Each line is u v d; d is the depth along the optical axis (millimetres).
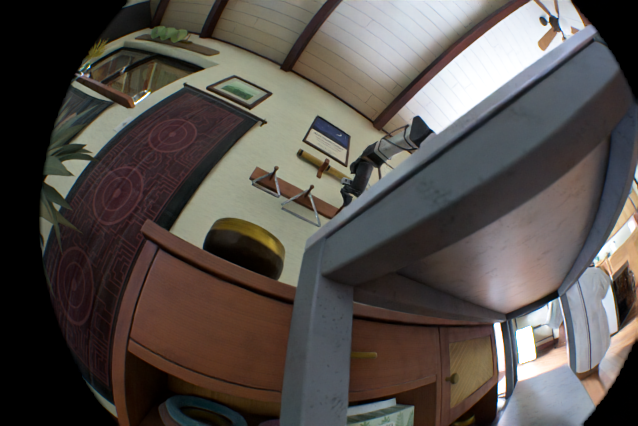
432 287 260
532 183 62
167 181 421
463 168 79
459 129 88
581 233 145
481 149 73
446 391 299
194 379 110
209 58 868
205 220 486
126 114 330
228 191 586
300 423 70
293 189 760
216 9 719
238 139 702
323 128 1220
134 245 280
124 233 262
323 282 143
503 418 152
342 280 148
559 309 554
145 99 420
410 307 216
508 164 59
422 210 91
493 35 936
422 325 384
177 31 548
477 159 73
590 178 77
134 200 315
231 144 666
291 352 120
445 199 81
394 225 103
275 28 1161
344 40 1320
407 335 331
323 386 96
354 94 1791
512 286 292
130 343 73
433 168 96
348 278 144
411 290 217
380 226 112
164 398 117
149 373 103
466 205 77
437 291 261
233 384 136
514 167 58
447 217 84
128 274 238
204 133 592
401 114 1932
